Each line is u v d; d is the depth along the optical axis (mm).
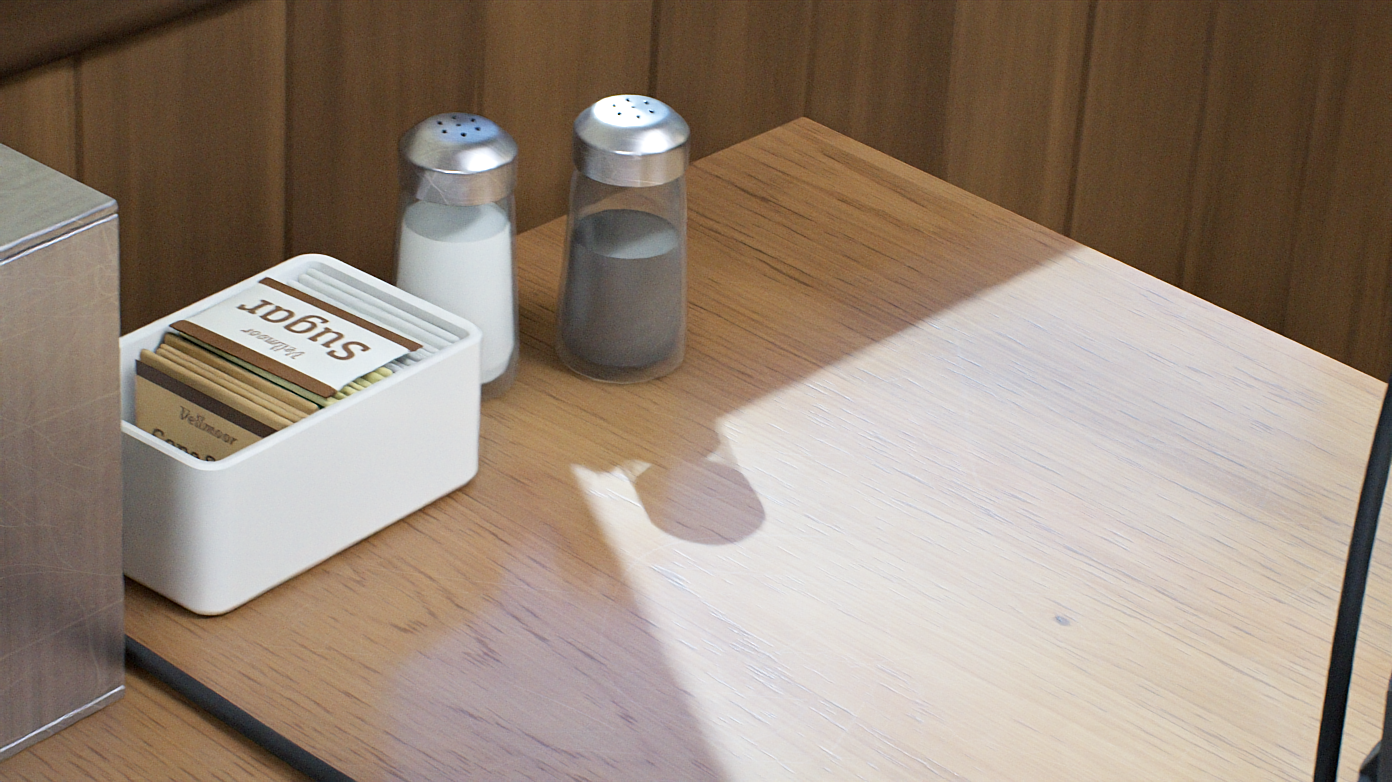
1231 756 1110
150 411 1177
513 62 1429
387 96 1388
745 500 1213
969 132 1654
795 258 1352
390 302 1211
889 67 1597
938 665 1141
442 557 1176
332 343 1173
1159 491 1232
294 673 1119
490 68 1421
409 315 1199
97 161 1298
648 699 1117
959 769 1097
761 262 1348
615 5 1459
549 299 1317
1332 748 923
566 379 1271
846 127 1591
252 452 1124
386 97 1387
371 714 1103
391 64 1383
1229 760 1108
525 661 1130
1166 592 1182
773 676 1131
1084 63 1701
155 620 1138
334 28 1356
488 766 1085
